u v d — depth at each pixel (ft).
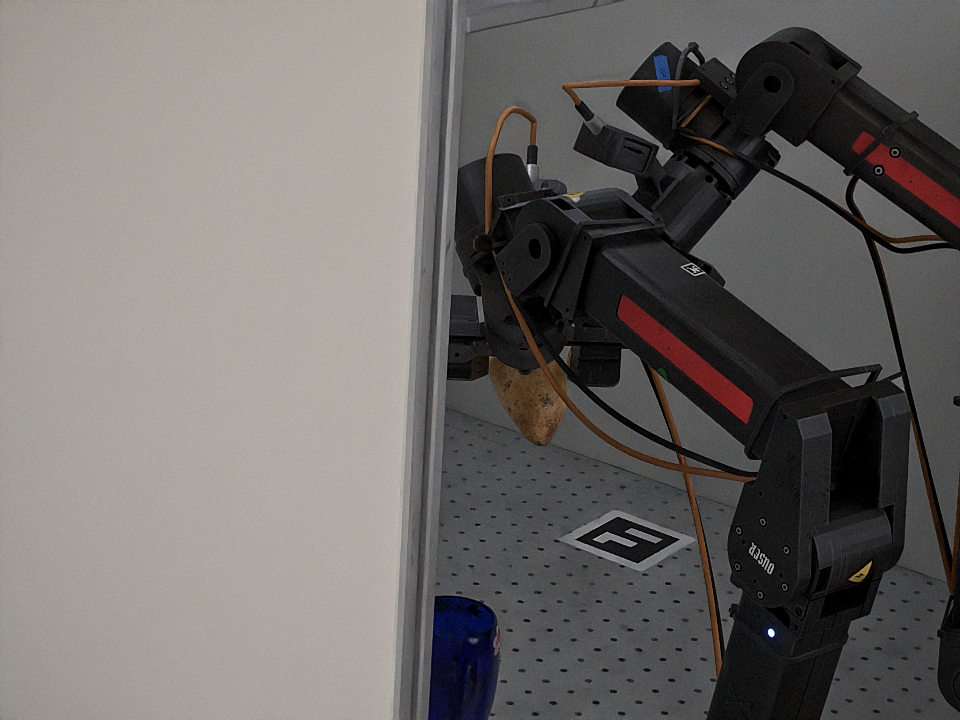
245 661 3.004
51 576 3.239
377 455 2.739
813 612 3.831
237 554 2.958
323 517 2.831
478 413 7.503
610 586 6.329
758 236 6.593
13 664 3.359
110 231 2.955
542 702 5.658
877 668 5.944
